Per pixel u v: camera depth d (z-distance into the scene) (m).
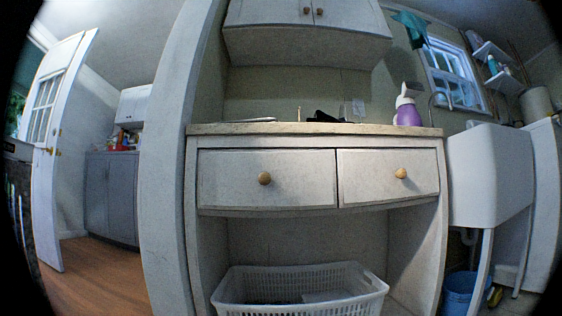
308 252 0.874
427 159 0.568
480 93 1.228
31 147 0.199
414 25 0.851
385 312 0.637
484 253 0.378
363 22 0.833
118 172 1.585
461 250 0.937
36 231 0.461
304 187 0.523
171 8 1.121
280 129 0.539
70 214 1.190
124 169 1.600
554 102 0.907
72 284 0.471
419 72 1.184
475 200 0.458
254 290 0.760
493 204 0.385
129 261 1.202
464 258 0.925
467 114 1.162
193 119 0.625
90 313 0.361
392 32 1.249
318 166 0.537
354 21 0.828
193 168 0.510
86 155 1.561
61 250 0.750
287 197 0.514
